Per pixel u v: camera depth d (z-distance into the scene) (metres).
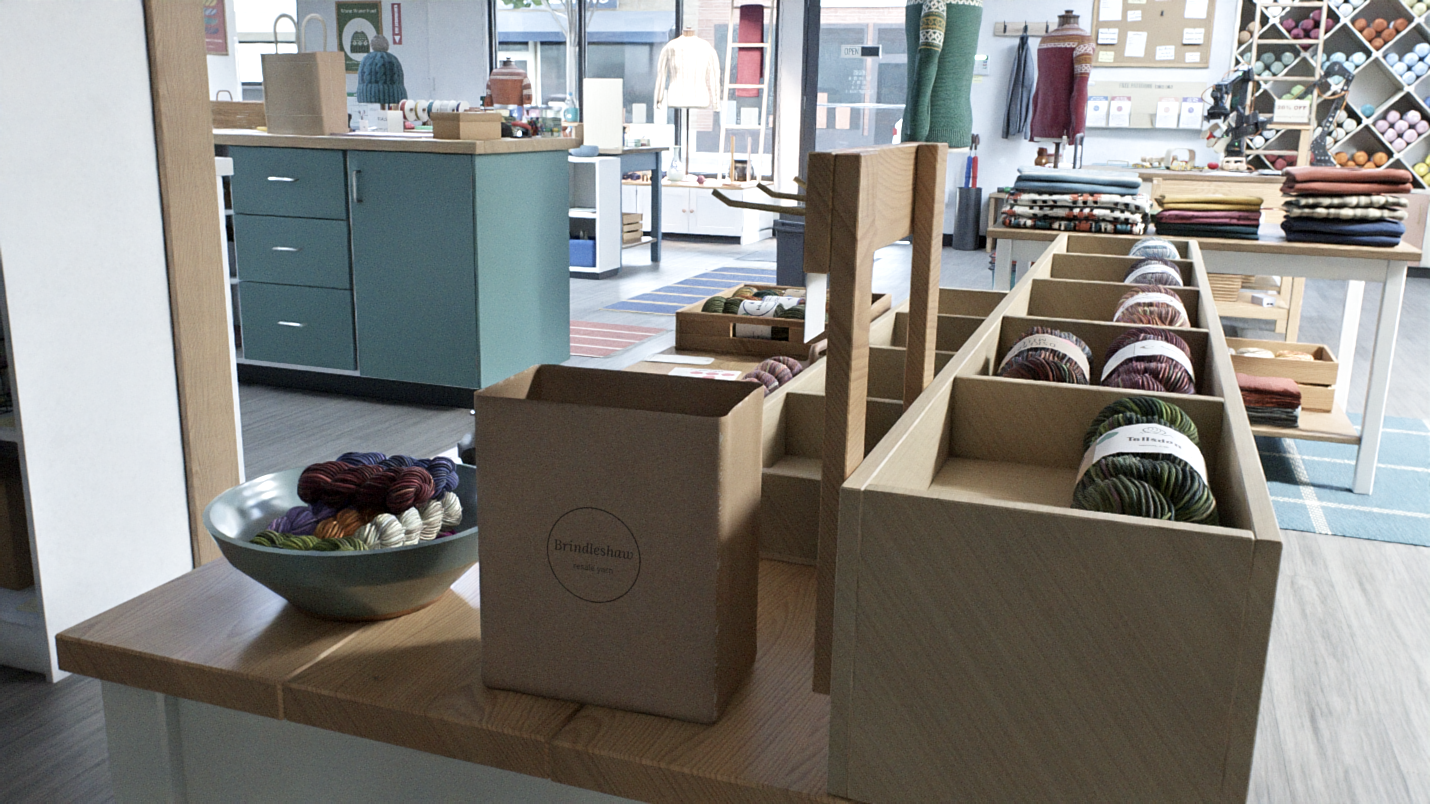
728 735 0.708
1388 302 3.298
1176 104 8.795
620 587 0.715
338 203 4.099
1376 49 8.073
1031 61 9.056
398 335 4.133
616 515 0.705
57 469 2.138
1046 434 0.853
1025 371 0.895
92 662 0.815
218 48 9.212
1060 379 0.886
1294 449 3.878
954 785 0.621
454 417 4.072
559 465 0.709
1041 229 3.606
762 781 0.660
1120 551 0.566
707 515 0.687
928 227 0.798
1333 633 2.504
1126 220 3.516
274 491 0.940
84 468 2.194
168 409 2.371
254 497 0.922
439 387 4.210
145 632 0.828
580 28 10.308
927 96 3.687
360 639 0.824
